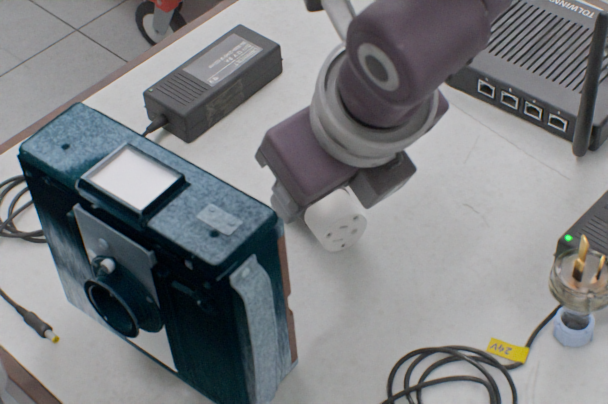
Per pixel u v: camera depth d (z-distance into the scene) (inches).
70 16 89.84
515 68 33.54
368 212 31.23
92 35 87.85
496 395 26.50
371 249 30.24
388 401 26.43
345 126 23.41
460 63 20.82
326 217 29.39
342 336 28.20
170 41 37.40
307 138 24.86
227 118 34.42
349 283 29.43
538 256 29.72
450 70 20.67
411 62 19.99
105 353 28.24
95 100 35.40
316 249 30.35
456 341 27.89
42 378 27.80
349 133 23.16
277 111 34.52
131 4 90.55
